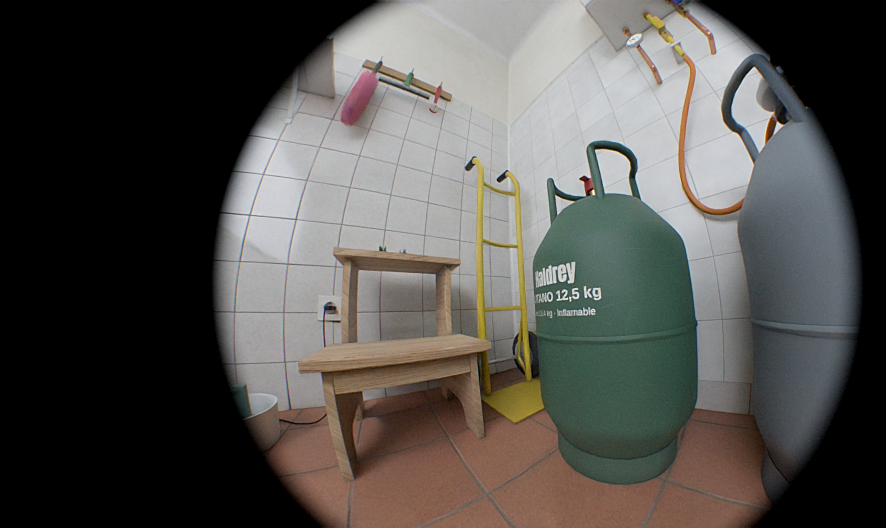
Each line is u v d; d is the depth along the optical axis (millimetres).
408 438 333
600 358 223
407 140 662
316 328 416
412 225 667
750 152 211
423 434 356
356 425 340
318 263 438
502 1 726
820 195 78
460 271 786
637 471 210
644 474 208
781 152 113
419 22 670
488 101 1006
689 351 218
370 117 549
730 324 330
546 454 306
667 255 225
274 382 303
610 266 228
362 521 128
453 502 192
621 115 524
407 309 624
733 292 329
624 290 220
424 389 614
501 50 1101
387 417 404
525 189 920
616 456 219
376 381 258
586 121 636
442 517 165
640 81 457
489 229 911
